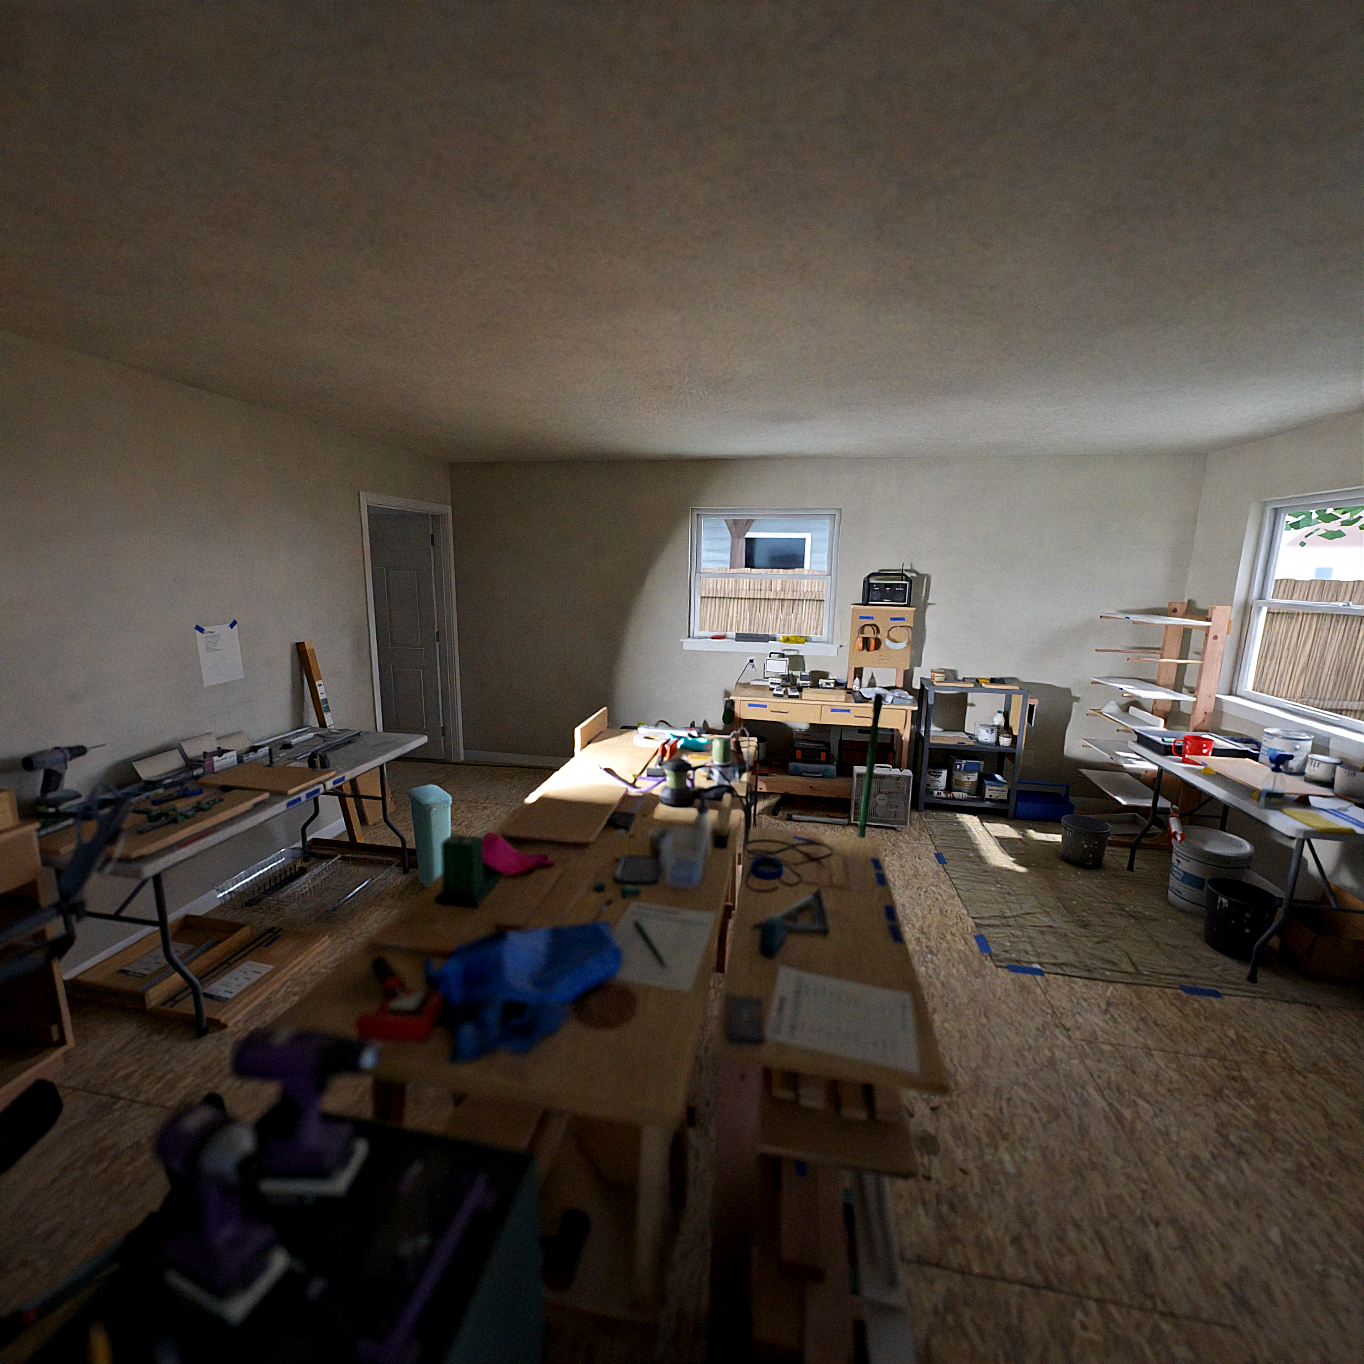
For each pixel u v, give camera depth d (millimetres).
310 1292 737
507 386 2660
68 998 2352
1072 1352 1344
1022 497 4124
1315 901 2826
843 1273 1199
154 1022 2240
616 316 1876
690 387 2625
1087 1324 1394
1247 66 906
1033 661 4290
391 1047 1060
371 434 3763
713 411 3036
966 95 972
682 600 4662
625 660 4827
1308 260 1466
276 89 985
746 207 1289
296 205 1311
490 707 5110
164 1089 1961
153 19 860
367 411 3167
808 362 2272
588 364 2342
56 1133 1807
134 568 2550
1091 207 1267
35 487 2205
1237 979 2581
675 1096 973
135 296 1793
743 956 1417
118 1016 2266
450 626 4954
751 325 1928
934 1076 1093
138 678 2587
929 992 2471
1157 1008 2404
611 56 909
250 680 3126
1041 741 4373
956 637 4354
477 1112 1522
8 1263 1476
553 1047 1067
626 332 2006
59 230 1431
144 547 2585
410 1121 1866
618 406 2971
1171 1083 2054
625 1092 979
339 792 3224
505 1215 840
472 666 5074
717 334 2010
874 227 1356
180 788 2474
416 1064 1026
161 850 1996
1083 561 4125
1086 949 2767
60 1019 1981
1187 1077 2079
